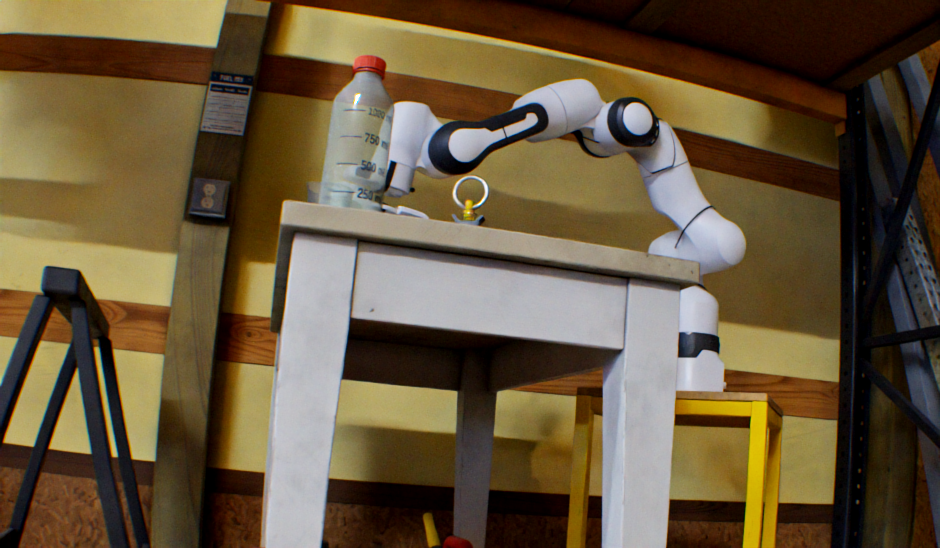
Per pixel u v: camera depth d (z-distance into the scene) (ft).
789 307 9.850
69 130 7.418
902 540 9.577
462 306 3.640
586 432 5.538
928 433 7.330
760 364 9.645
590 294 3.834
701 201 5.935
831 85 8.647
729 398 5.245
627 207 9.277
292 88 8.196
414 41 8.663
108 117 7.563
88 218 7.439
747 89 8.377
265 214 8.022
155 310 7.588
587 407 5.558
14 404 4.012
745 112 9.923
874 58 7.872
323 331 3.422
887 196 8.937
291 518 3.311
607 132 5.645
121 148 7.592
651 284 3.915
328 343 3.425
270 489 3.297
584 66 9.277
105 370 5.916
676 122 9.588
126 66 7.636
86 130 7.479
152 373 7.541
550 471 8.723
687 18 7.737
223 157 7.480
